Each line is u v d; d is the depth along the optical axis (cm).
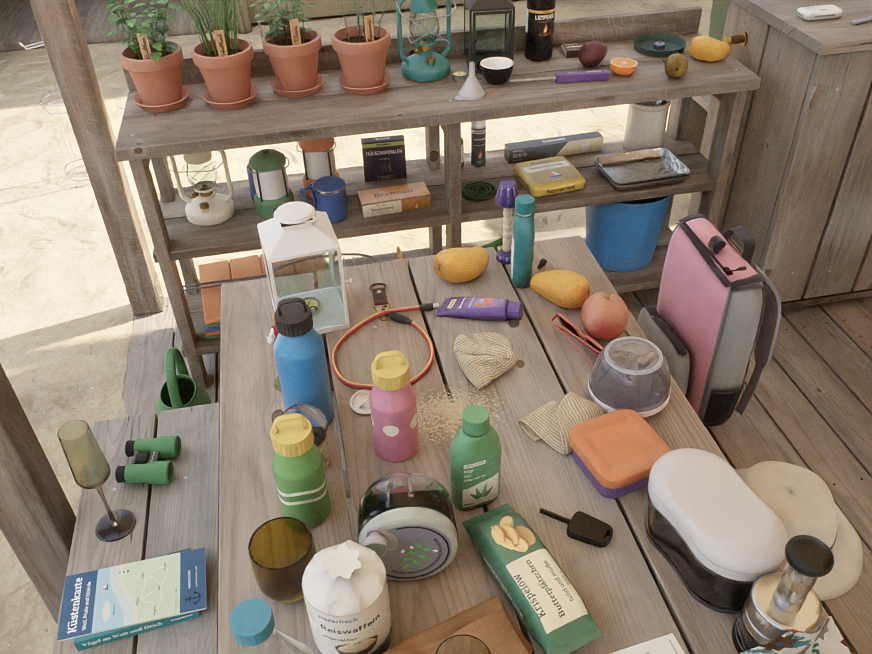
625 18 231.0
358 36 210.1
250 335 139.8
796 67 211.1
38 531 143.3
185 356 231.3
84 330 264.2
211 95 203.6
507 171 239.1
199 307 245.5
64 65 215.5
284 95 207.9
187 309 226.1
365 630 86.6
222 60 193.8
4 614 183.0
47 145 374.6
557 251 157.8
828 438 217.6
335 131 195.4
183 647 126.7
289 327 109.2
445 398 126.0
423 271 153.7
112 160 234.3
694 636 93.7
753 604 87.1
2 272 292.6
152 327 264.1
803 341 249.5
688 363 150.0
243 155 360.7
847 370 238.6
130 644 127.3
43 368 249.7
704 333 145.9
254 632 60.1
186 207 221.1
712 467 99.3
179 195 233.2
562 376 129.4
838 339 249.7
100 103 226.5
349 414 124.0
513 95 205.5
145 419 166.8
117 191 240.5
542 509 107.4
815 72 204.2
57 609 157.6
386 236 304.3
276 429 98.5
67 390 241.5
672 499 96.3
